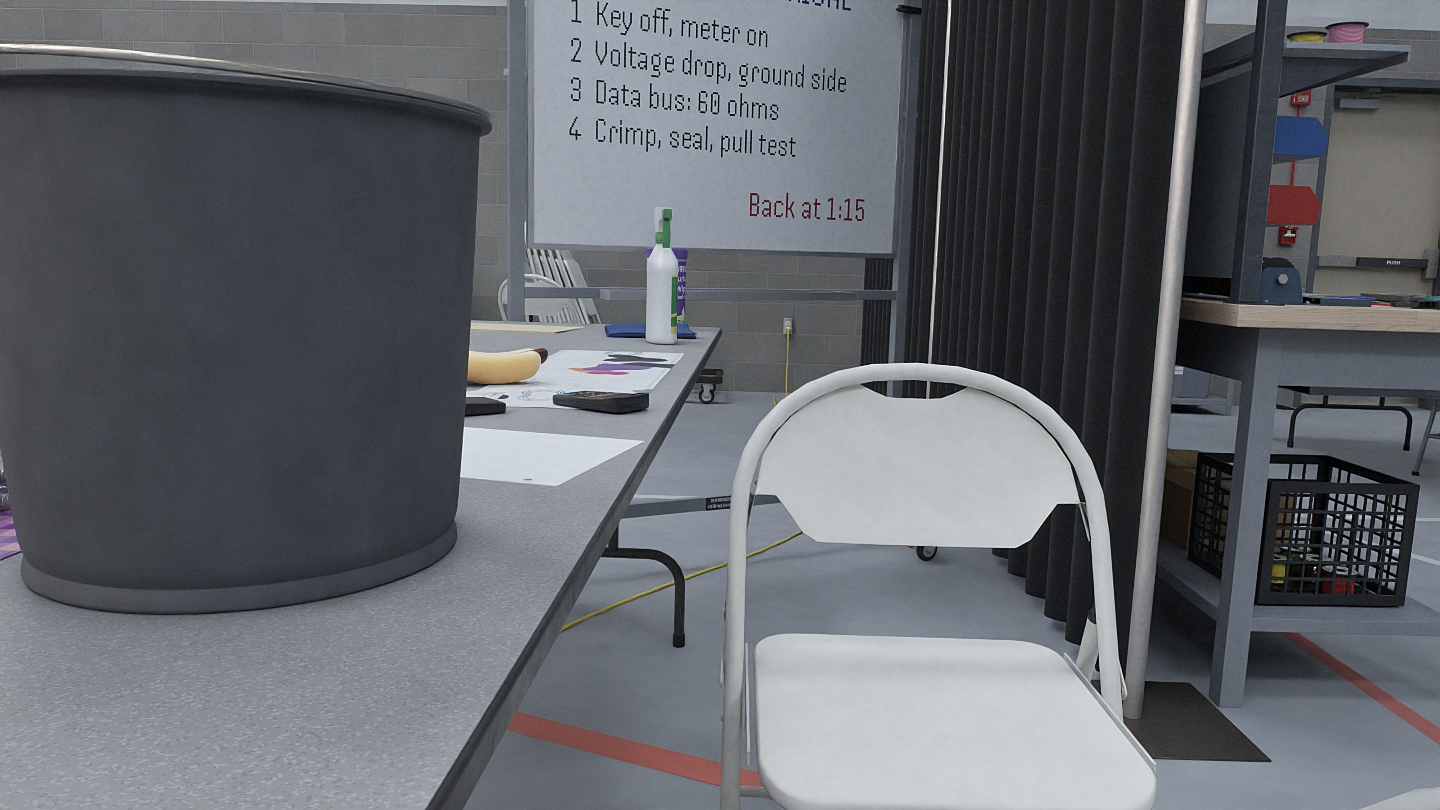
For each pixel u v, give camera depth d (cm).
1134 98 220.5
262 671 45.4
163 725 40.1
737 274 684.6
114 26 669.0
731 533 121.4
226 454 50.7
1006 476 125.9
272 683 44.2
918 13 312.6
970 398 128.1
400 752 38.5
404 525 58.0
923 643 129.3
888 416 128.0
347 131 50.8
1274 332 204.1
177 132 47.1
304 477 52.7
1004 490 125.4
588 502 77.7
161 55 45.8
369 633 50.3
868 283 633.6
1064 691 116.0
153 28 668.7
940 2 429.8
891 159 317.5
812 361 692.2
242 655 47.1
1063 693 115.5
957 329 385.2
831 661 123.6
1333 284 692.4
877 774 97.3
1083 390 247.2
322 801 34.9
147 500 50.5
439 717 41.5
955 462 127.1
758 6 289.6
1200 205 225.9
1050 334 265.5
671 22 278.5
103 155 46.9
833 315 687.4
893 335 327.6
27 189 47.8
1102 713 110.2
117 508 50.6
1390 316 198.2
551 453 95.6
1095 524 121.3
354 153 51.2
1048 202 276.2
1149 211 208.9
